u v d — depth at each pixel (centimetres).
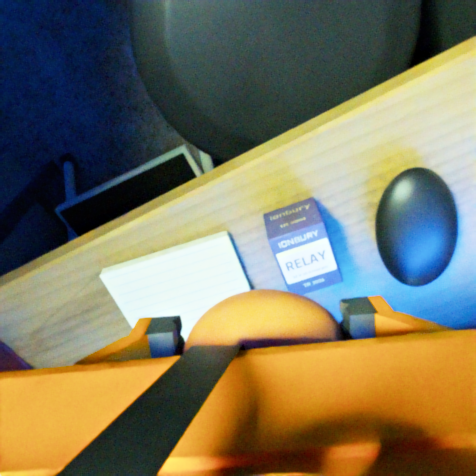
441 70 29.2
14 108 100.2
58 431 8.7
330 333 14.4
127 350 13.8
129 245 34.7
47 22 91.8
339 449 7.6
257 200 33.3
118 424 7.1
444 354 9.9
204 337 14.3
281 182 32.6
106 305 37.6
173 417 7.2
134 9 47.7
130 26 49.0
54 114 101.4
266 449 7.7
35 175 101.6
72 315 37.9
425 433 7.7
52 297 36.8
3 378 10.9
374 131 31.0
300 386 9.3
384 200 31.5
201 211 33.5
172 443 6.4
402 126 31.0
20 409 9.6
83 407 9.4
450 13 59.0
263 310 14.2
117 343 14.0
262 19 47.6
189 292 36.2
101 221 90.8
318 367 9.9
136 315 37.1
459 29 58.7
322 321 14.5
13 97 99.0
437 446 7.6
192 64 49.7
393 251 32.7
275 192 33.0
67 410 9.3
